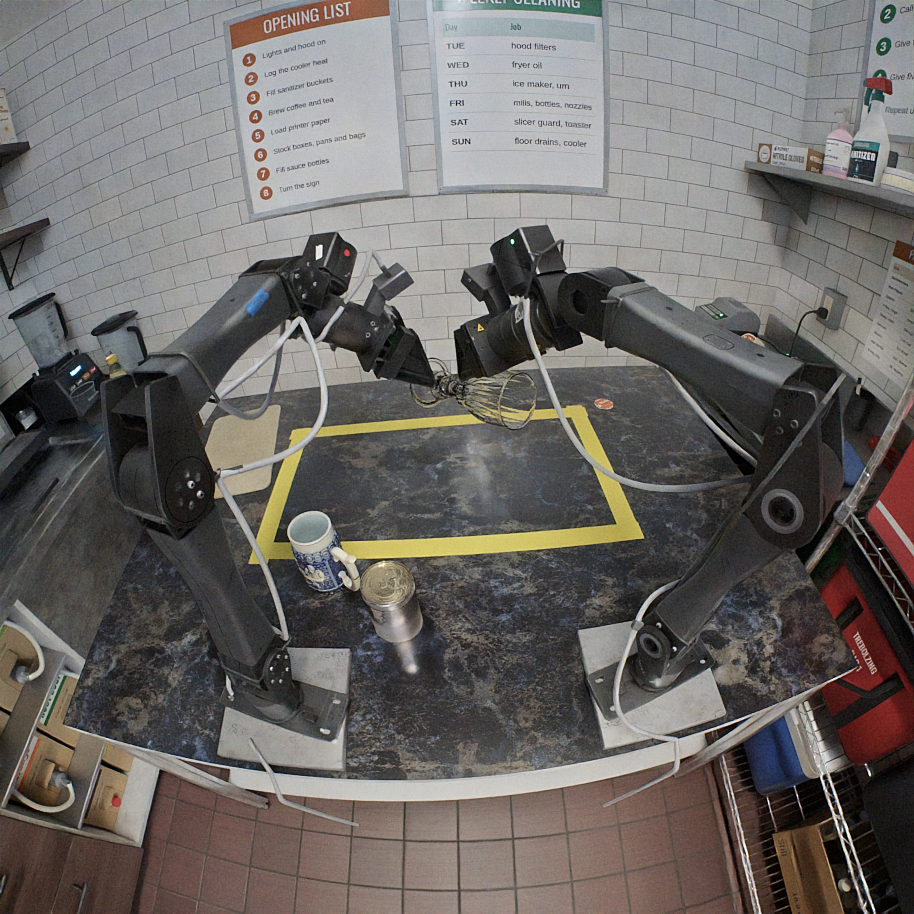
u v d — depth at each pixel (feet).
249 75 2.693
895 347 2.448
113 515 3.349
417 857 2.901
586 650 1.870
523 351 1.626
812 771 2.018
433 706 1.746
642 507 2.629
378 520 2.671
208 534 1.117
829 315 3.136
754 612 1.930
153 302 4.087
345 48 2.645
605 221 3.781
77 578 2.743
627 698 1.623
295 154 3.273
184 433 0.975
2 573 1.992
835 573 2.215
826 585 2.294
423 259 4.052
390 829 3.131
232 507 1.189
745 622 1.894
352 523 2.658
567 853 2.845
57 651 2.432
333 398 3.852
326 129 3.148
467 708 1.732
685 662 1.547
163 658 1.860
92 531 3.025
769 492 0.870
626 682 1.696
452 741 1.609
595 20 2.459
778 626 1.831
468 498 2.787
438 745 1.596
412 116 3.139
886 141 1.666
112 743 1.666
